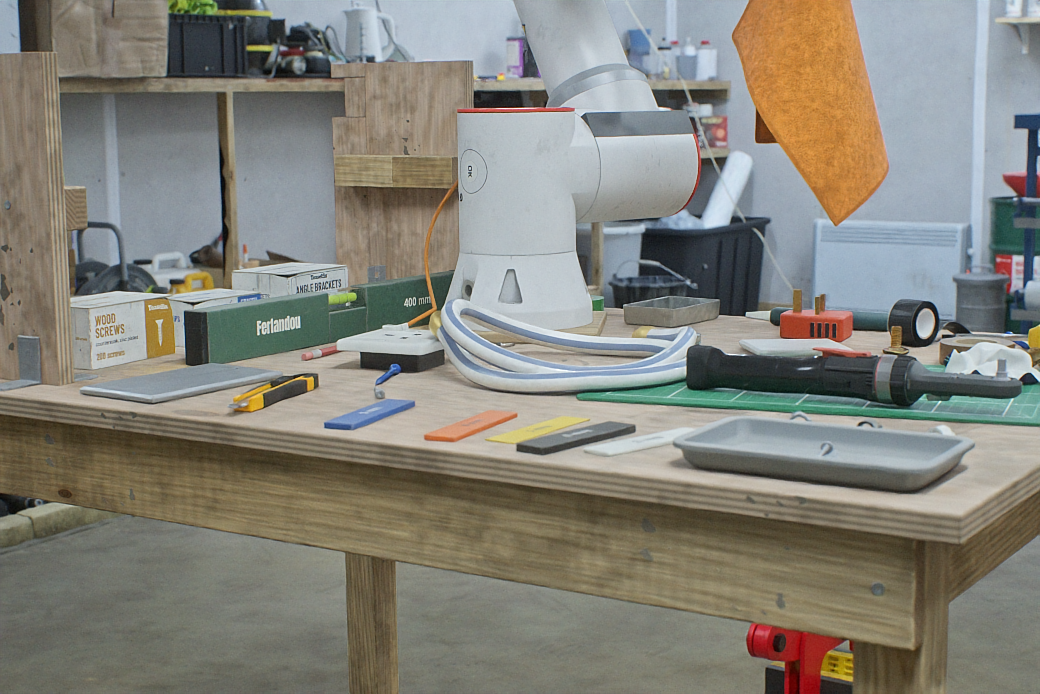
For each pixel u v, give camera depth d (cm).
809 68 132.3
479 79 634.3
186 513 128.9
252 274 171.9
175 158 532.4
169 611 345.6
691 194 176.0
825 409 124.3
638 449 111.9
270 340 156.1
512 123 160.6
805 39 132.5
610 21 177.7
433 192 191.0
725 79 787.5
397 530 117.7
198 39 499.8
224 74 509.3
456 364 139.3
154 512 130.8
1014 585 356.2
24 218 140.2
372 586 202.8
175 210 534.0
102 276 476.8
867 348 155.7
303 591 358.5
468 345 136.8
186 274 506.1
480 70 670.4
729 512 102.0
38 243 139.7
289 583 364.6
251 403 127.6
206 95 542.0
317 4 584.5
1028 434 115.8
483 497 113.3
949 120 732.0
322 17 587.2
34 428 137.2
